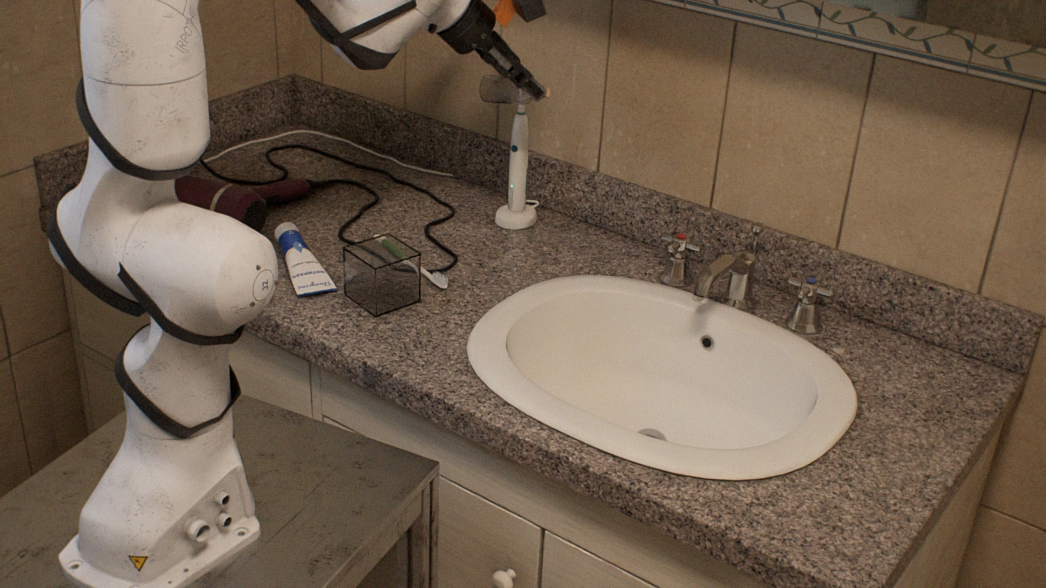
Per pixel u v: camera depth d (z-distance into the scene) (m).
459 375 1.511
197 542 1.263
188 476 1.264
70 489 1.389
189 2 1.080
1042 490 1.642
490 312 1.634
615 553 1.414
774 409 1.613
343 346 1.558
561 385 1.713
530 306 1.655
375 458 1.470
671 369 1.715
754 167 1.724
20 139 1.808
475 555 1.574
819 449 1.393
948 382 1.554
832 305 1.708
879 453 1.408
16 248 1.864
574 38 1.828
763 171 1.718
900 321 1.654
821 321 1.678
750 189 1.741
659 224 1.837
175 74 1.079
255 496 1.395
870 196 1.633
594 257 1.817
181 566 1.273
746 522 1.286
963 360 1.604
